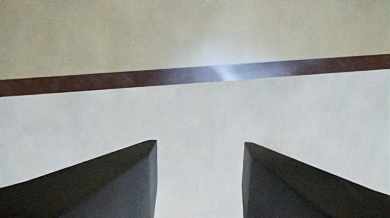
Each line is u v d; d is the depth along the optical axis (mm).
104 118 771
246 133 831
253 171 89
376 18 779
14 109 737
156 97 771
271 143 849
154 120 788
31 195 62
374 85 834
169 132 803
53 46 706
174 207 873
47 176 72
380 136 885
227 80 780
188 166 839
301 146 863
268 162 85
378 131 879
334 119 850
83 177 72
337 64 803
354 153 892
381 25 786
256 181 87
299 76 800
